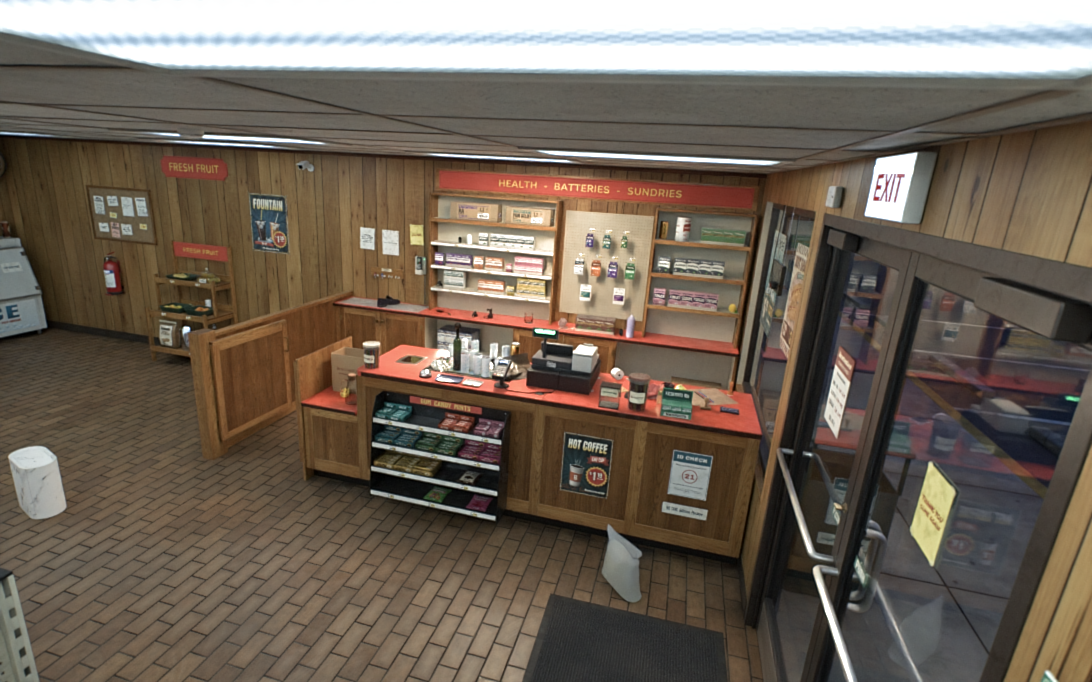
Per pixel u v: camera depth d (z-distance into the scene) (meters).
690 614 3.024
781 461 2.517
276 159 5.743
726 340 4.989
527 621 2.912
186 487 3.919
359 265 5.801
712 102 0.915
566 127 1.509
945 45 0.471
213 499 3.799
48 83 1.187
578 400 3.423
